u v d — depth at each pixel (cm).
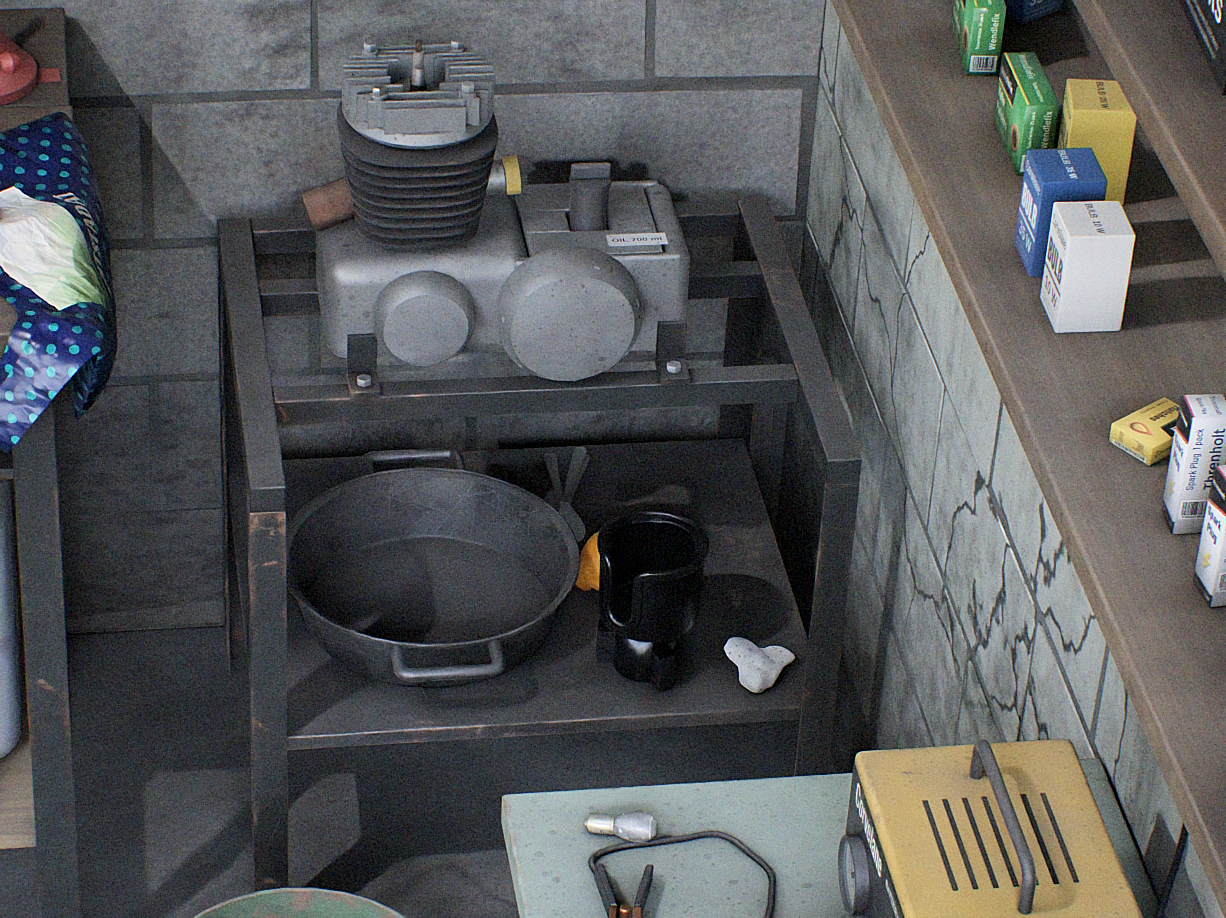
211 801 394.6
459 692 366.9
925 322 346.3
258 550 344.6
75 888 360.0
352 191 348.6
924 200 257.1
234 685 411.5
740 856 280.5
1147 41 209.6
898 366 358.8
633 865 279.0
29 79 351.6
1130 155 253.9
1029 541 313.2
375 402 354.2
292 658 370.1
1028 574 314.1
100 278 329.3
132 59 374.1
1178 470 221.4
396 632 373.9
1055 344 240.9
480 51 379.9
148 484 406.6
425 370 403.4
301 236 379.5
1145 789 282.5
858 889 265.6
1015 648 319.2
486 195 361.7
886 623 369.4
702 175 393.3
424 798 396.8
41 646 341.2
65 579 412.8
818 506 400.1
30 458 328.2
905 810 263.1
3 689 359.9
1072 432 232.3
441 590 380.3
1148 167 261.1
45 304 319.9
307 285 370.1
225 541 401.1
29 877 383.0
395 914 328.6
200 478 407.1
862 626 380.5
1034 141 257.5
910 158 260.8
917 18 278.4
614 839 281.4
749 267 377.2
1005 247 250.9
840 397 386.0
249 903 330.0
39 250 326.3
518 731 363.9
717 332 406.1
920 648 355.5
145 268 389.5
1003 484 321.0
